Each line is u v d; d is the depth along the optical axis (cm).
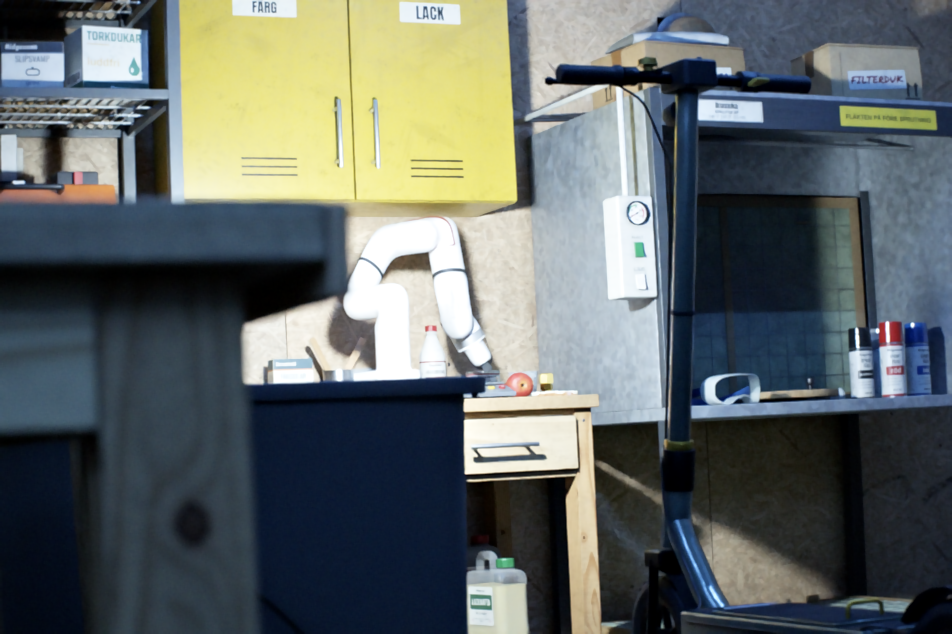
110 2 436.7
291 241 82.3
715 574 511.7
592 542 433.9
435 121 459.4
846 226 516.3
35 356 80.5
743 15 530.6
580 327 472.3
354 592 224.9
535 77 503.3
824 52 475.4
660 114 436.8
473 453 422.9
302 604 223.0
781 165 513.4
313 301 85.3
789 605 289.4
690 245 310.2
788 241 508.5
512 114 467.7
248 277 89.0
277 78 444.7
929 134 466.8
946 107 469.7
